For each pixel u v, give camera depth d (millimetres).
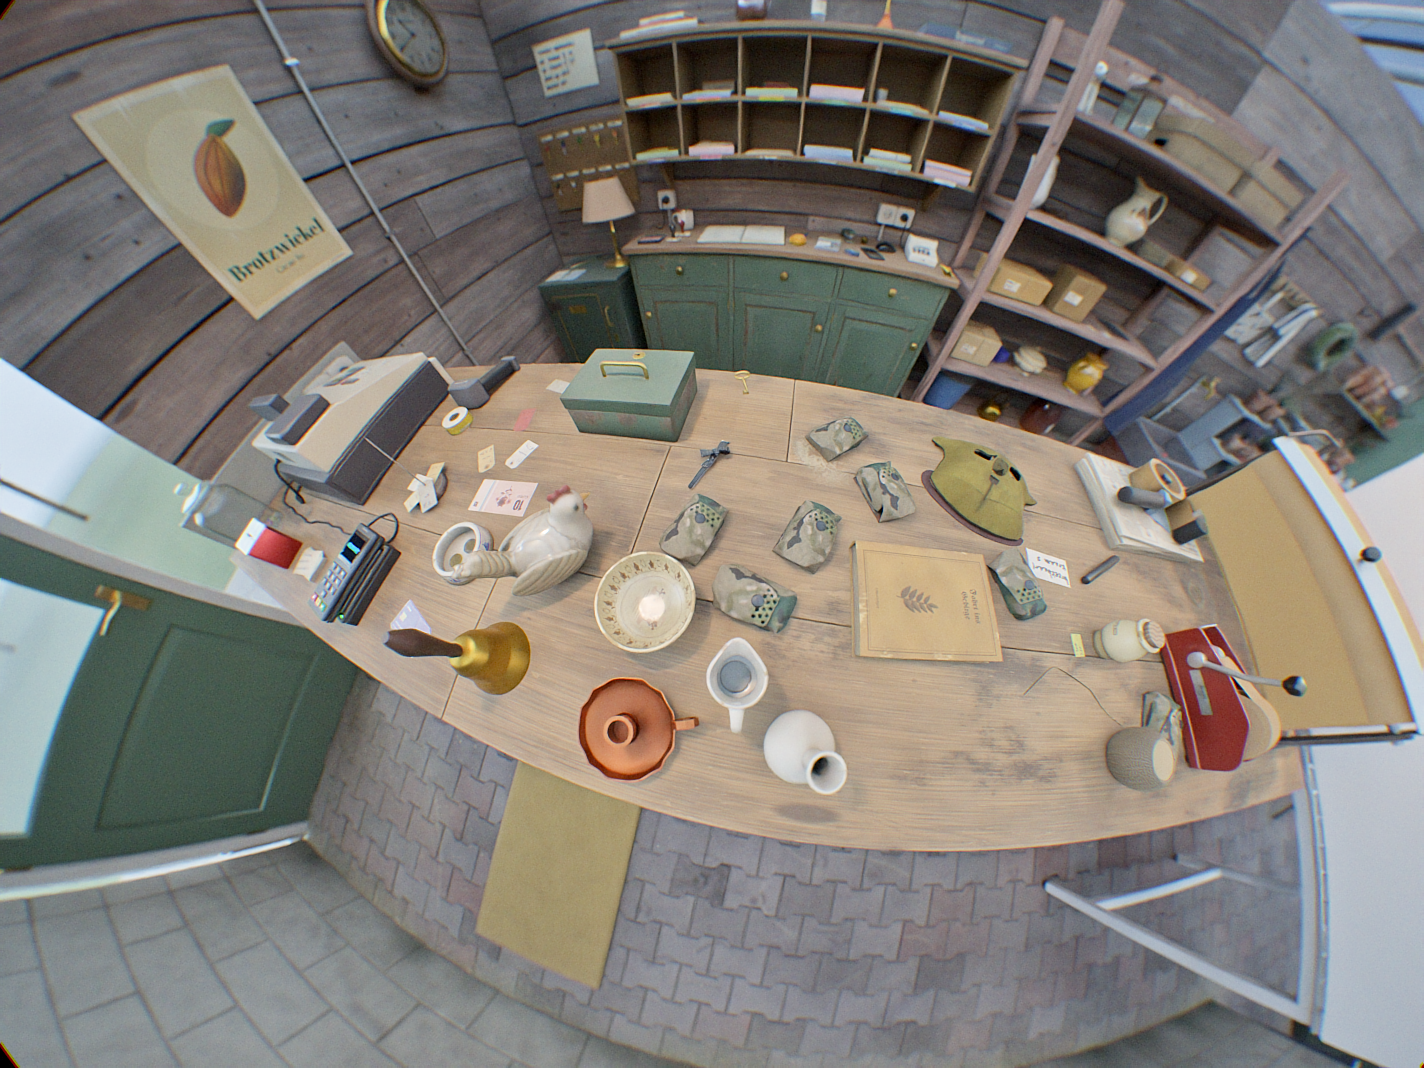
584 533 372
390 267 726
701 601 385
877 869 795
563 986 599
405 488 497
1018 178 762
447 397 630
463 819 875
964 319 1114
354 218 550
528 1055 381
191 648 465
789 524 429
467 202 885
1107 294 954
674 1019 557
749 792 282
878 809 264
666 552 417
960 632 325
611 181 1011
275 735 713
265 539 370
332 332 627
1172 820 186
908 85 628
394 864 746
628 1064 434
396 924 624
